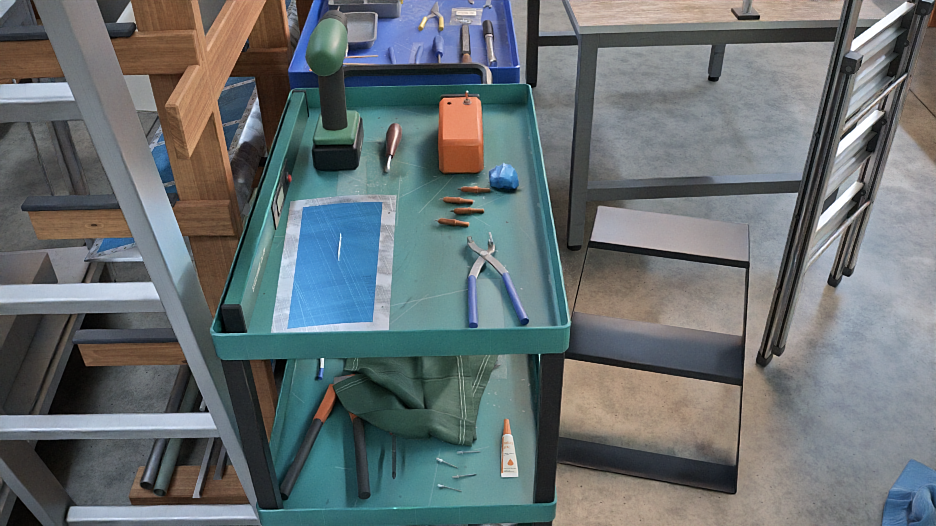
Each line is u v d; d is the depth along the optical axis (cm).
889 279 253.7
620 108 342.4
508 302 115.5
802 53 384.2
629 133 326.0
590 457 201.2
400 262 122.8
